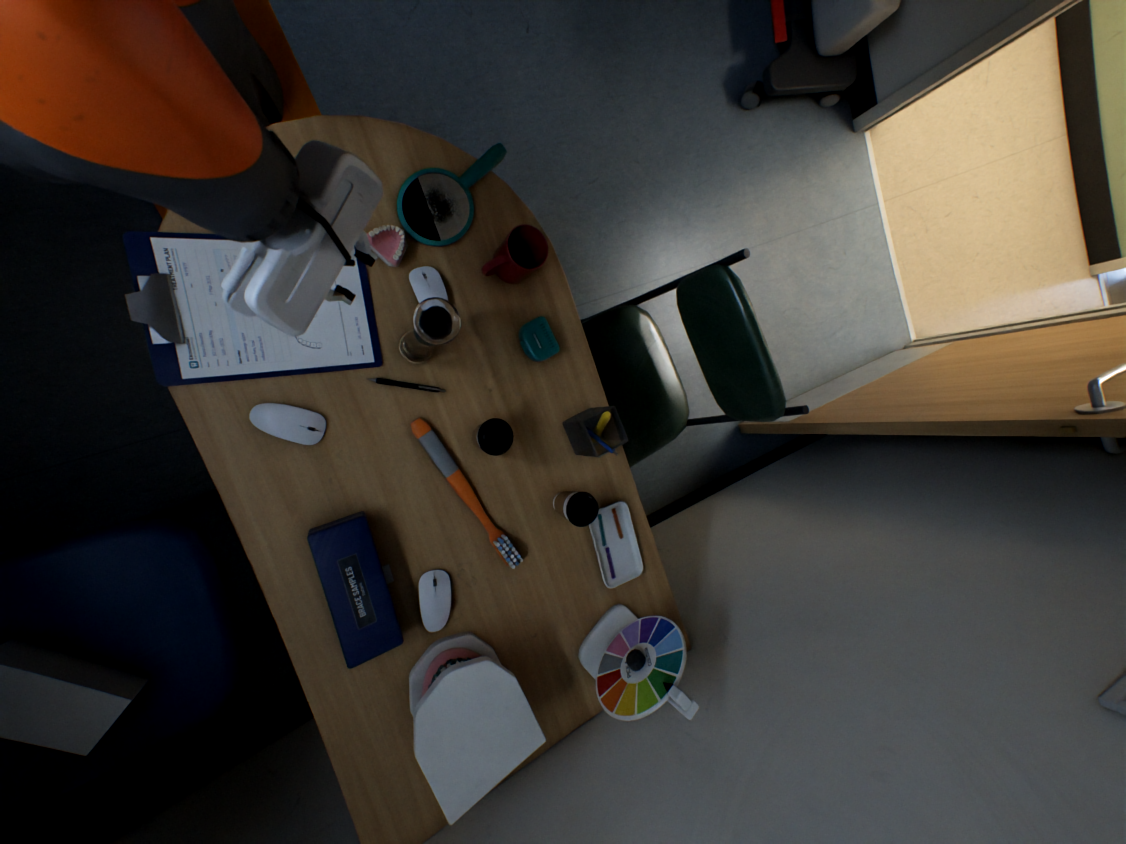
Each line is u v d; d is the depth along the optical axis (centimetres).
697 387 207.2
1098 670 83.7
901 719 83.3
